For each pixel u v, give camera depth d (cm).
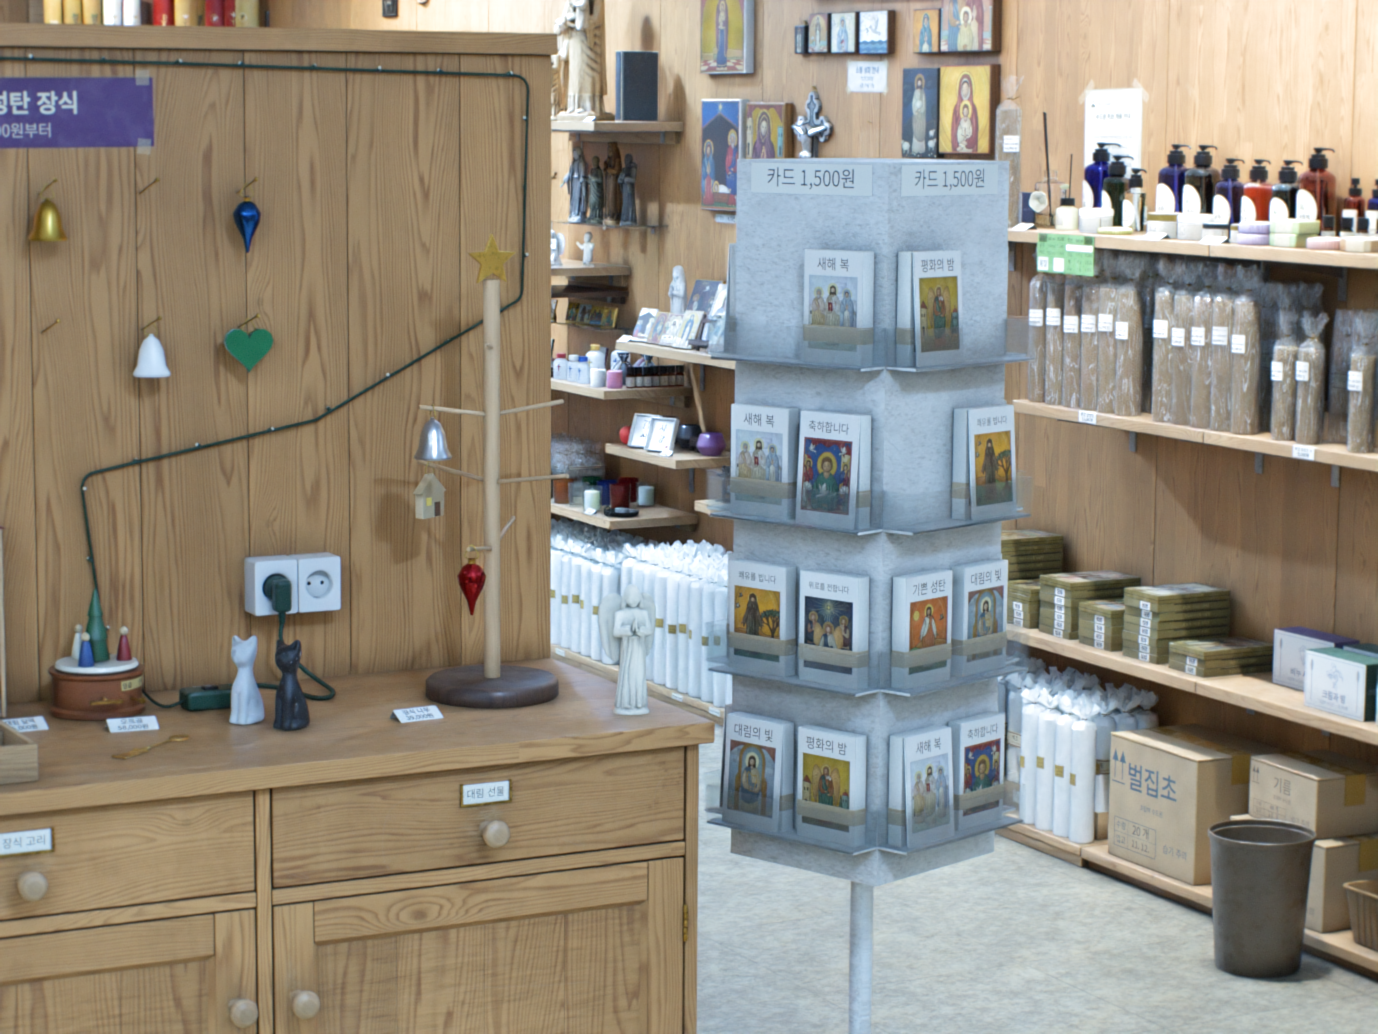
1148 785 608.3
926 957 560.9
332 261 404.9
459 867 371.2
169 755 361.0
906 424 388.4
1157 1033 515.3
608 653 389.9
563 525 887.8
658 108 845.3
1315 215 577.4
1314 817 564.6
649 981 385.8
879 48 732.5
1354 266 544.0
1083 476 665.9
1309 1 587.5
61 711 382.1
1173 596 611.3
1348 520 586.1
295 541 407.6
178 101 392.1
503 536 422.1
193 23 1165.3
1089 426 662.8
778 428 393.8
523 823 374.3
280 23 1118.2
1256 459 610.2
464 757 367.6
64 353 389.2
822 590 391.3
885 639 389.6
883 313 383.3
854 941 412.1
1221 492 621.7
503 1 936.1
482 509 420.0
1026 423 685.0
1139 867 611.4
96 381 391.7
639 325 821.3
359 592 412.9
